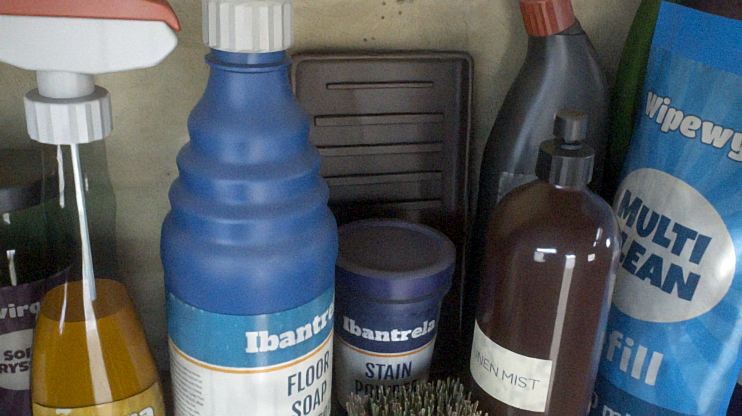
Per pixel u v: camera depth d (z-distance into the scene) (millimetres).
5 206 399
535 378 420
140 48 318
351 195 532
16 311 418
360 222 491
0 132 467
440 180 549
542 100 504
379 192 538
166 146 500
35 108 312
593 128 522
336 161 523
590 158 398
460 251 556
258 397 366
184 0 468
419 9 513
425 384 490
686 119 454
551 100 504
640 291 470
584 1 545
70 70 312
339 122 513
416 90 527
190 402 376
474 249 564
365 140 525
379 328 448
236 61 328
